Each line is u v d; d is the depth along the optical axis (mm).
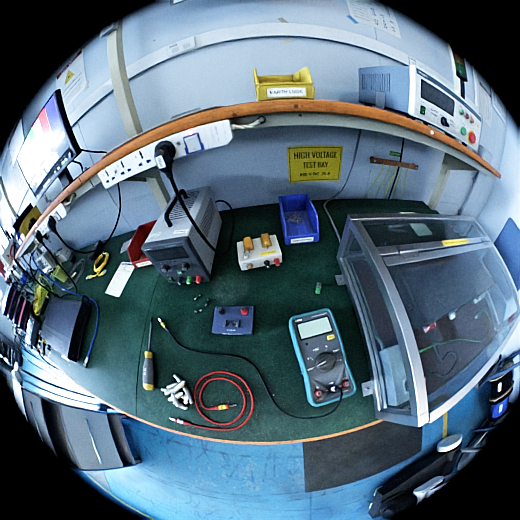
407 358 170
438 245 273
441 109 131
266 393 285
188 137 197
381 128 203
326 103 168
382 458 386
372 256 278
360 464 407
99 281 518
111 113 299
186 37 157
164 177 572
